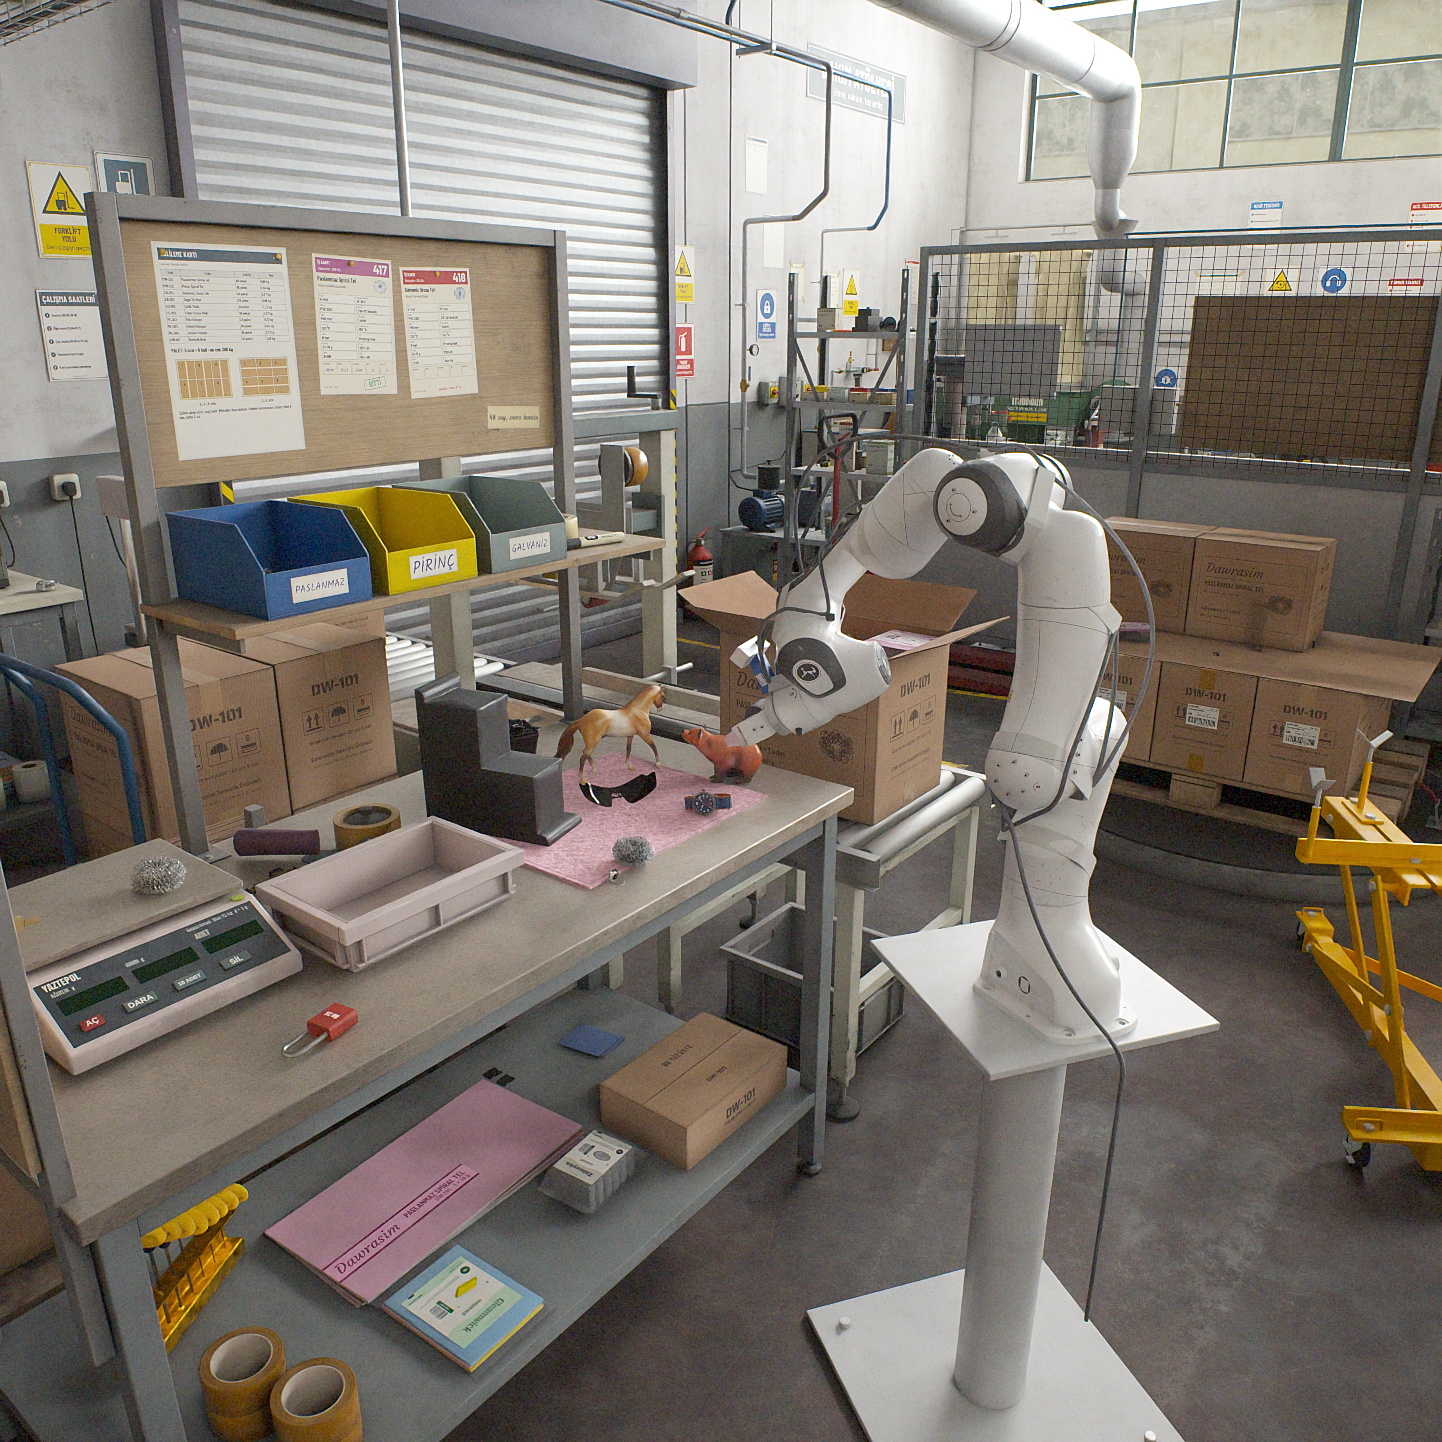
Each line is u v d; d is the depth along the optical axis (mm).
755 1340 1904
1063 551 1352
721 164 6331
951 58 8012
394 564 1692
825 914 2102
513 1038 2390
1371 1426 1730
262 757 2531
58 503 3958
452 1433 1734
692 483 6683
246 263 1665
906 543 1501
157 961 1346
